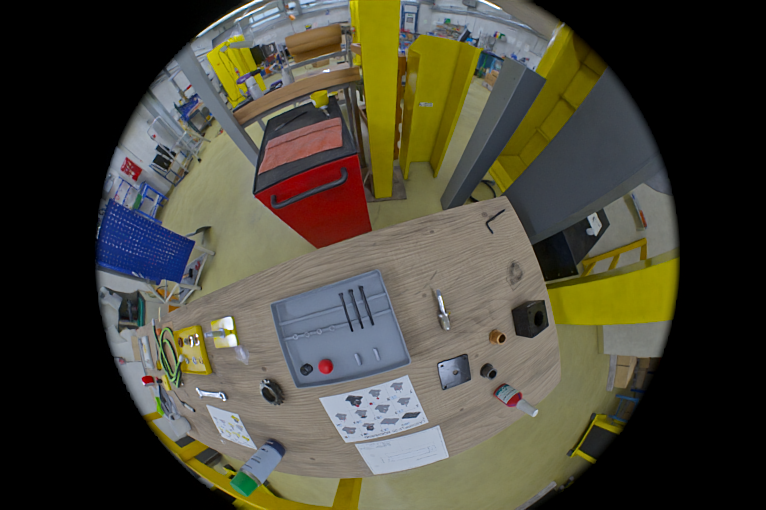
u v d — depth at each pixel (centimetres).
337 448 23.1
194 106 151.5
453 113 85.4
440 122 106.5
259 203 140.2
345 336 31.1
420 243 36.6
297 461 20.1
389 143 82.7
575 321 44.0
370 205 137.9
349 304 32.1
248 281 33.8
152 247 48.9
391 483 67.0
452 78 67.2
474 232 37.6
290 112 62.3
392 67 40.0
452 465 73.4
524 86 28.9
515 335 31.0
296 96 61.8
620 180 12.6
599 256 98.9
